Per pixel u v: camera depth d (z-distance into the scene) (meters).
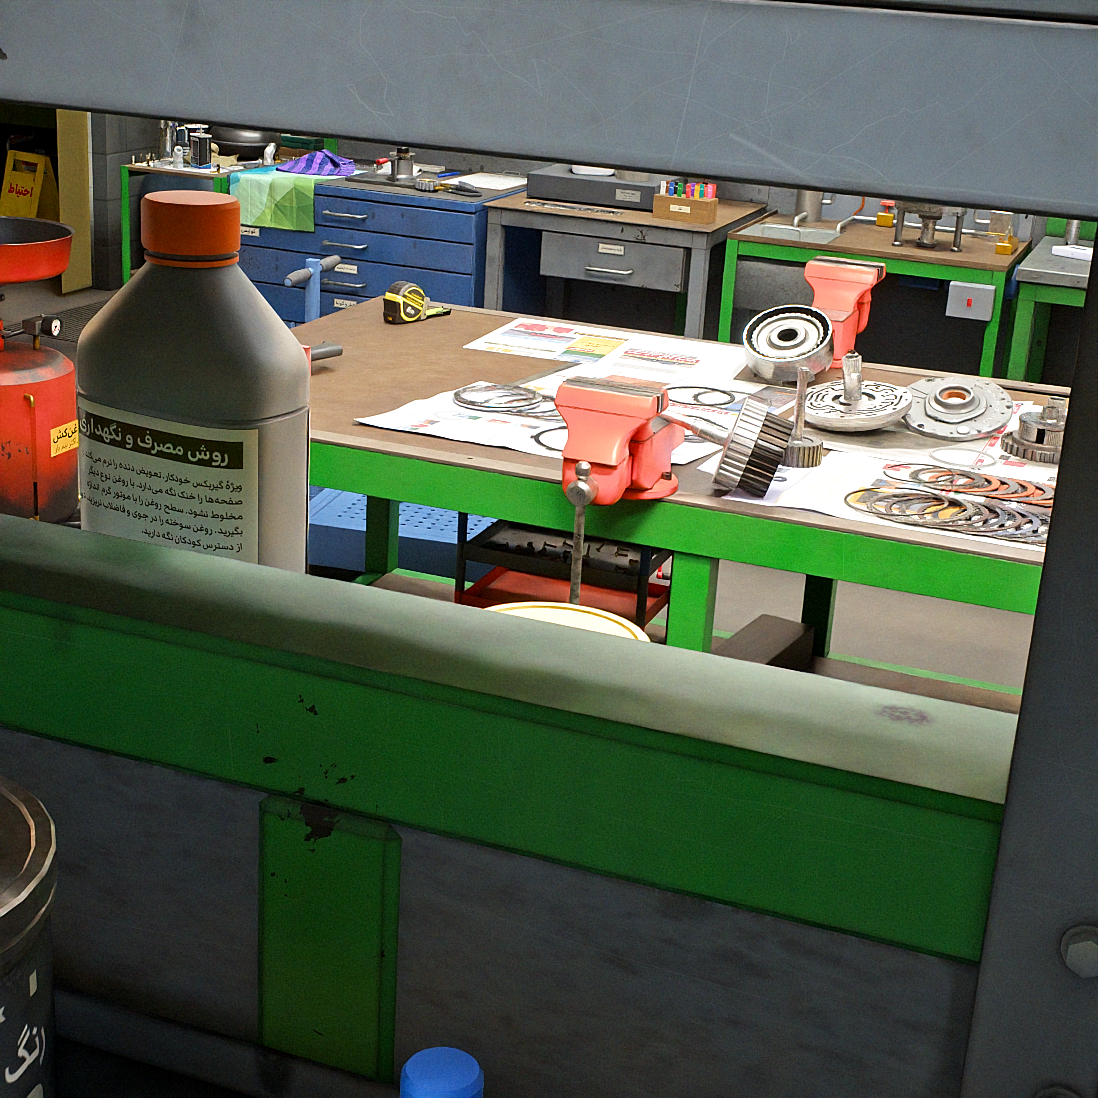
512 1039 0.556
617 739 0.507
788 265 5.038
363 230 5.847
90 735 0.577
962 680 3.765
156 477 0.733
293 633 0.558
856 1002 0.509
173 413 0.721
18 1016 0.432
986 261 4.905
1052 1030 0.477
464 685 0.528
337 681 0.536
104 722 0.573
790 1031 0.519
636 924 0.528
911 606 4.778
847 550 2.637
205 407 0.714
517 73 0.247
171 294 0.717
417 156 5.948
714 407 3.249
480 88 0.249
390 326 3.735
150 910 0.595
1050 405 3.085
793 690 0.539
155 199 0.715
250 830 0.570
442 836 0.544
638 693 0.530
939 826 0.479
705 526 2.707
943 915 0.486
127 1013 0.555
